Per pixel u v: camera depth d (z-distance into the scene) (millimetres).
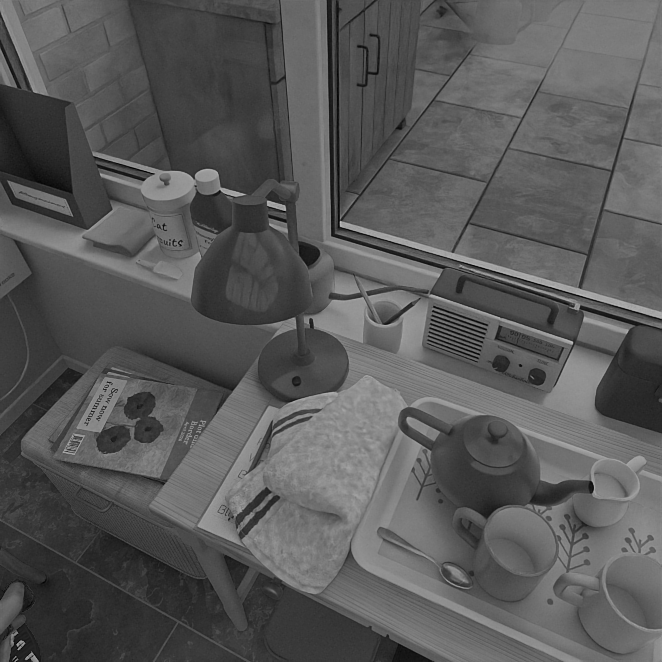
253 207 521
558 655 627
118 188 1330
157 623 1278
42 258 1379
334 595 703
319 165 1023
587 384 980
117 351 1332
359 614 689
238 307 524
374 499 752
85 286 1380
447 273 966
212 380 1424
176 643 1250
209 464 826
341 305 1116
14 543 1405
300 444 760
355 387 870
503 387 978
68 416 1200
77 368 1743
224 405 895
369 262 1134
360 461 758
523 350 921
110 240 1226
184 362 1424
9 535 1418
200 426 1160
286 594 1311
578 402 955
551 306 863
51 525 1434
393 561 727
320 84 917
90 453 1131
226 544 748
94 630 1270
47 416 1211
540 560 690
